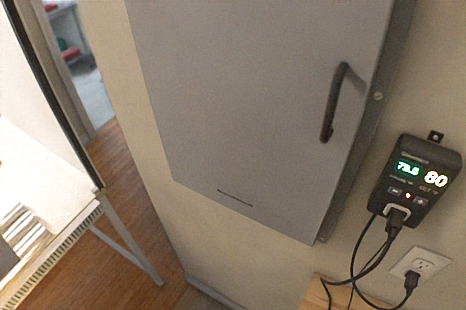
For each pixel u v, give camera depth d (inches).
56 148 35.39
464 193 11.53
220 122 15.58
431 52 8.98
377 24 8.05
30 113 32.53
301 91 11.42
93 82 126.94
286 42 10.34
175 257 62.61
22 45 19.10
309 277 26.24
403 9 8.30
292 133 13.20
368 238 17.69
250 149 15.66
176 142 19.57
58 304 53.72
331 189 14.12
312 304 22.43
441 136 10.60
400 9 8.36
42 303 53.59
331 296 22.77
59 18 134.58
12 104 35.83
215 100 14.65
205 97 14.92
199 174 20.69
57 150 35.75
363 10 8.02
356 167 14.01
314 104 11.47
